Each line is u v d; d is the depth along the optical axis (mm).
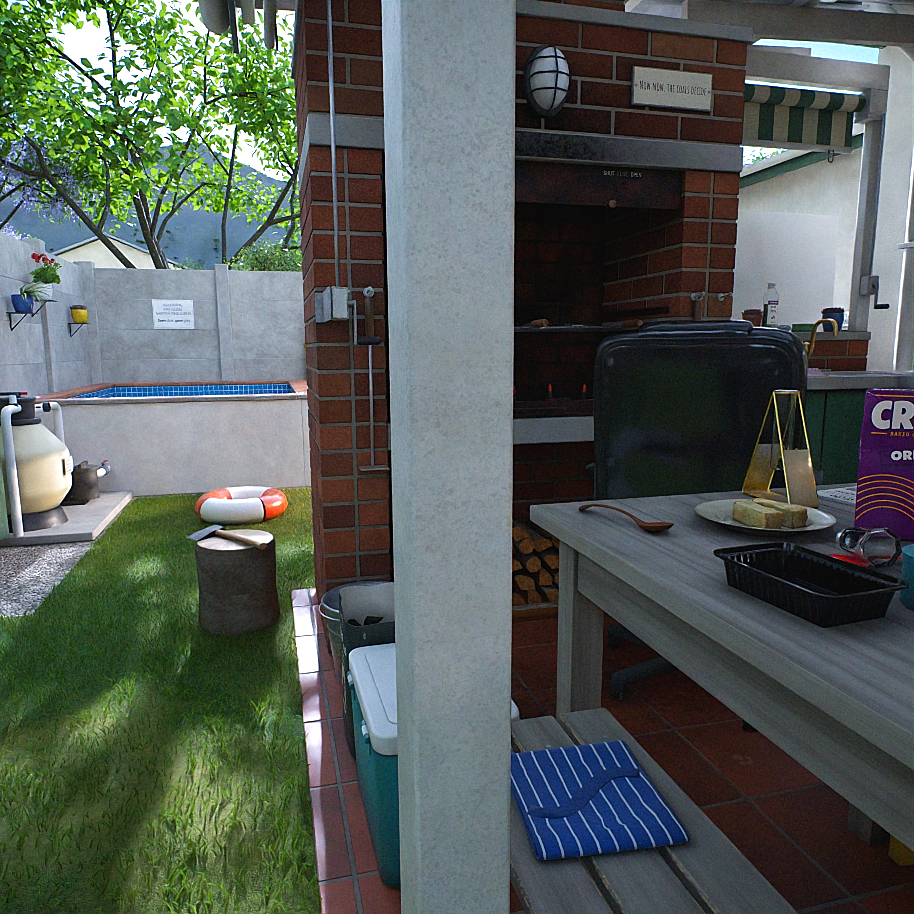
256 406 5024
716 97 2368
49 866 1388
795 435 1636
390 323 644
